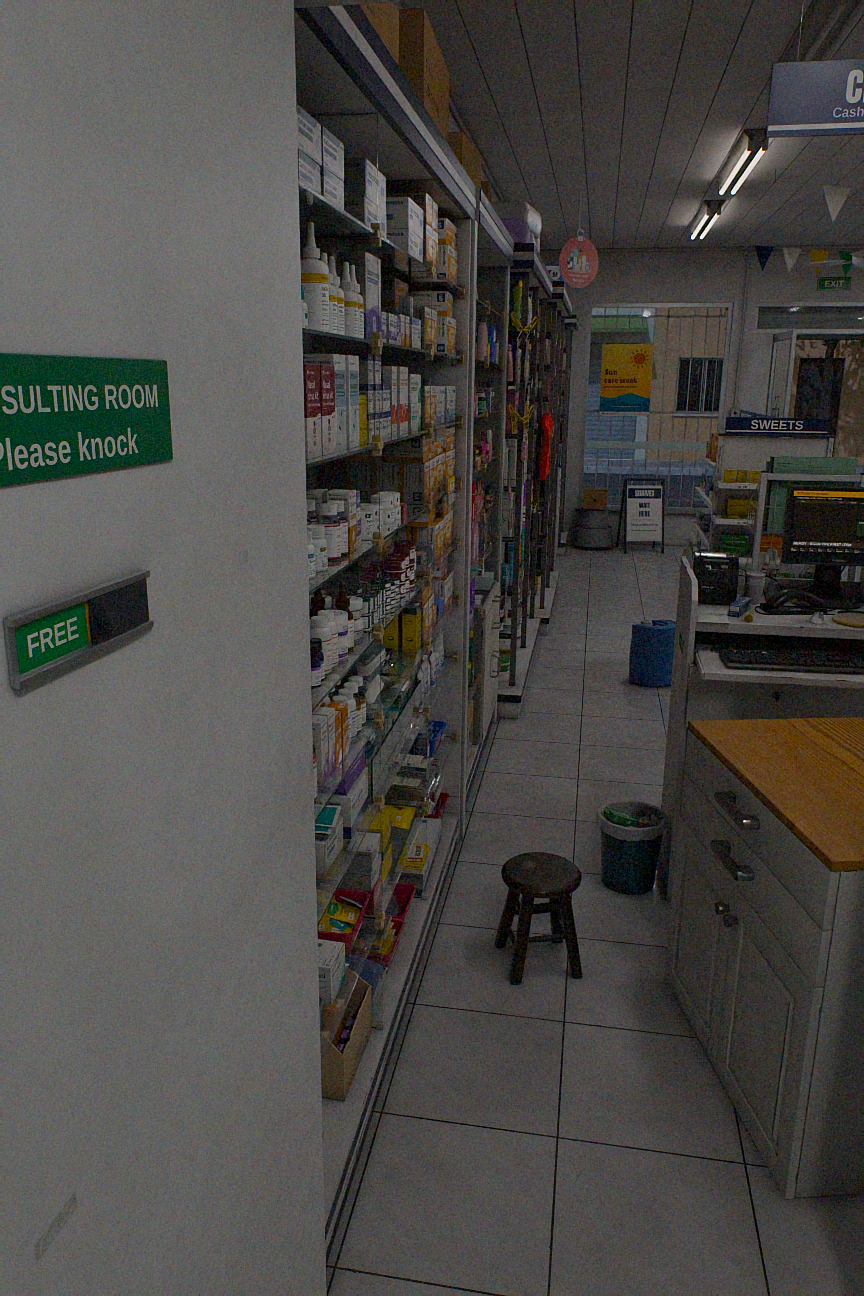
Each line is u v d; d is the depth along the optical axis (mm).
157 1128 910
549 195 6633
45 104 645
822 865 1810
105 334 732
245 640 1025
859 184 6182
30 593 667
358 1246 1868
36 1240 731
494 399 4313
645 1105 2238
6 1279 698
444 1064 2367
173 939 914
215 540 939
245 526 1004
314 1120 1380
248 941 1093
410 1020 2528
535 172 5905
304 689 1211
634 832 3063
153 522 822
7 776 658
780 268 9043
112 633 759
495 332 4083
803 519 2998
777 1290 1784
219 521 944
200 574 913
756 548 3220
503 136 5041
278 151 1016
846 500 2972
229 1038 1061
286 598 1130
